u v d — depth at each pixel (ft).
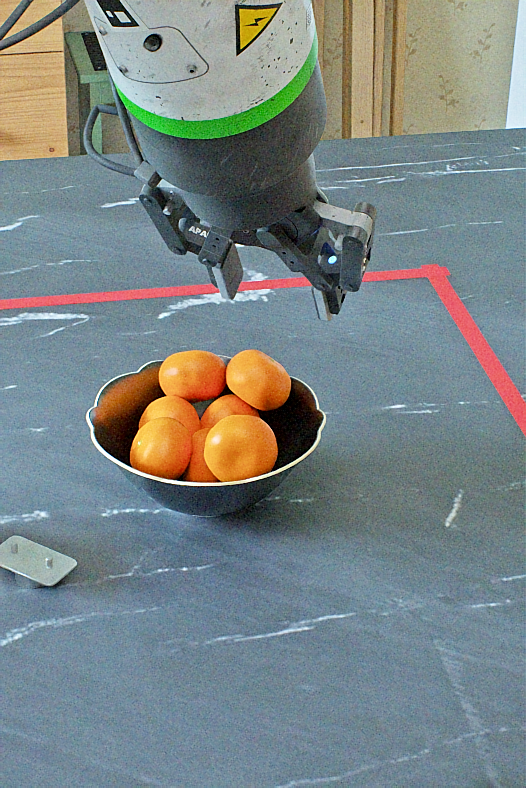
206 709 3.528
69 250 5.310
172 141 2.667
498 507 4.168
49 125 9.309
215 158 2.678
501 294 5.116
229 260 3.278
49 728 3.470
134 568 3.931
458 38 11.152
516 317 4.995
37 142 9.347
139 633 3.733
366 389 4.631
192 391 4.150
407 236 5.440
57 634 3.724
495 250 5.367
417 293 5.111
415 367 4.737
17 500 4.154
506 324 4.958
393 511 4.145
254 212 2.880
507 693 3.588
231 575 3.916
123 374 4.674
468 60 11.254
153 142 2.712
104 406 4.145
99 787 3.331
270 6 2.440
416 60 11.170
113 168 2.843
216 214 2.898
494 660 3.678
